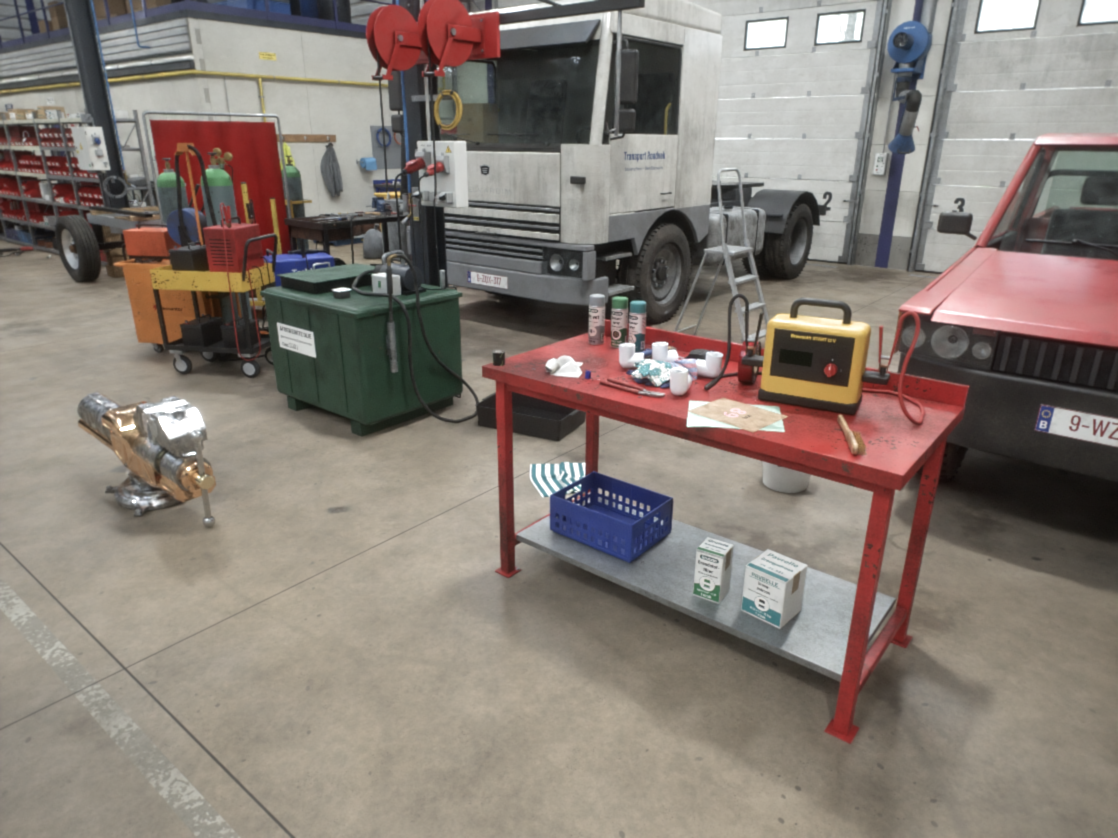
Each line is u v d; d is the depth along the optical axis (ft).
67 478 12.827
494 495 12.286
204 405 16.357
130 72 39.710
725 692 7.927
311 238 26.530
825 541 10.923
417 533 11.092
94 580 9.878
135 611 9.236
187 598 9.502
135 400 16.648
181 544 10.763
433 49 15.146
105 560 10.347
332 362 14.480
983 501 12.159
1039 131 29.220
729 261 18.858
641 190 21.131
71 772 6.891
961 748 7.210
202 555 10.482
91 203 32.703
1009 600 9.539
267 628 8.927
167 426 10.680
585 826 6.373
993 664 8.370
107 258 31.269
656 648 8.608
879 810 6.538
